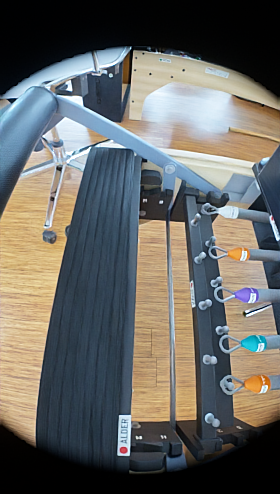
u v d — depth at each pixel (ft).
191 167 1.424
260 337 1.011
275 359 2.221
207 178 1.513
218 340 1.055
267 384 0.888
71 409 0.618
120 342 0.736
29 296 2.310
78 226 0.938
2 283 2.342
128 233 0.952
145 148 1.243
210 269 1.242
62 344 0.706
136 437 0.882
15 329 2.128
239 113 4.951
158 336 2.251
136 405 1.919
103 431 0.595
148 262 2.651
